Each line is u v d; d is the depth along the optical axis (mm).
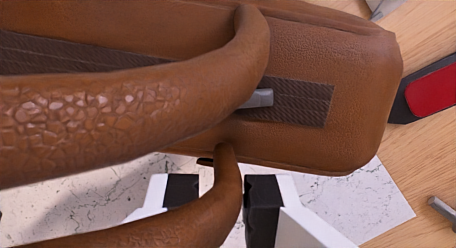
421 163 379
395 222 400
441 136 370
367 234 406
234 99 61
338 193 393
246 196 104
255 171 389
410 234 405
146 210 88
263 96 147
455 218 378
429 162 379
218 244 74
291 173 388
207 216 67
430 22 338
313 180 389
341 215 400
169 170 392
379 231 404
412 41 343
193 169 391
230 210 77
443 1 332
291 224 89
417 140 372
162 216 60
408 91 337
